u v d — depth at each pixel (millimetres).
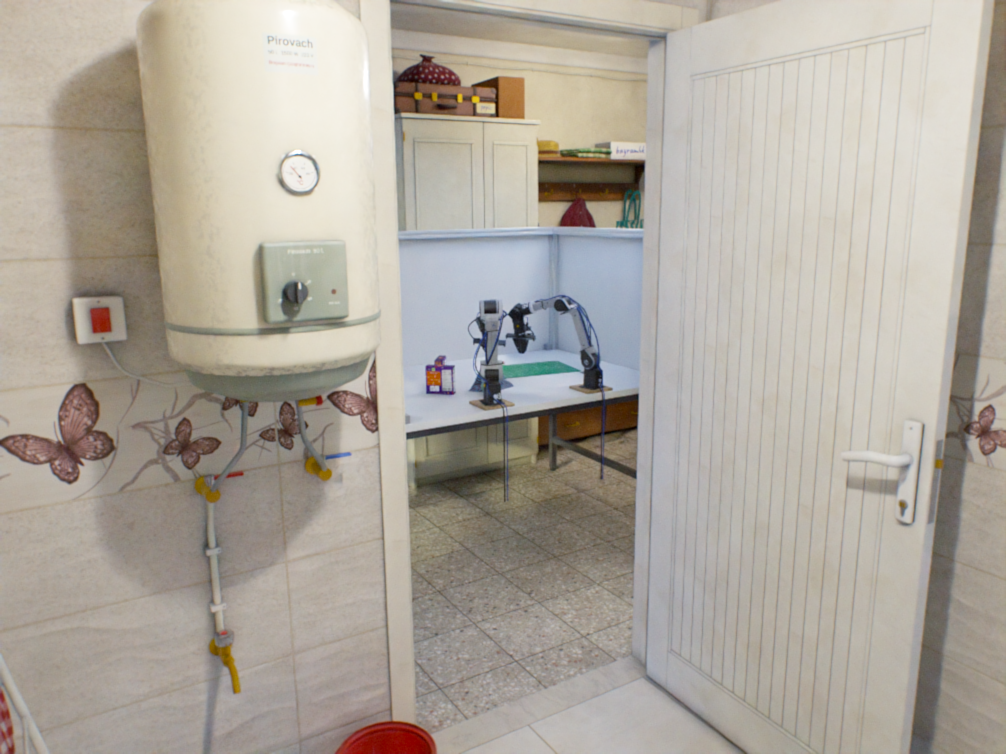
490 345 3191
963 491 1822
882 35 1655
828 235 1829
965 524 1827
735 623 2243
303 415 1851
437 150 4117
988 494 1774
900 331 1695
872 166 1711
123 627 1719
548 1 1994
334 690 2025
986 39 1499
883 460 1687
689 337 2276
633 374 3863
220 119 1277
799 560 2013
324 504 1920
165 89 1295
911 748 2017
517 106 4419
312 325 1381
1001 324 1708
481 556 3560
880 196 1703
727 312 2135
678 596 2451
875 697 1853
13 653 1613
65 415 1587
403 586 2071
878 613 1820
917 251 1639
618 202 5511
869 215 1731
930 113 1583
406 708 2144
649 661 2614
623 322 4016
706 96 2113
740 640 2233
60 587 1638
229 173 1295
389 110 1824
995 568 1780
